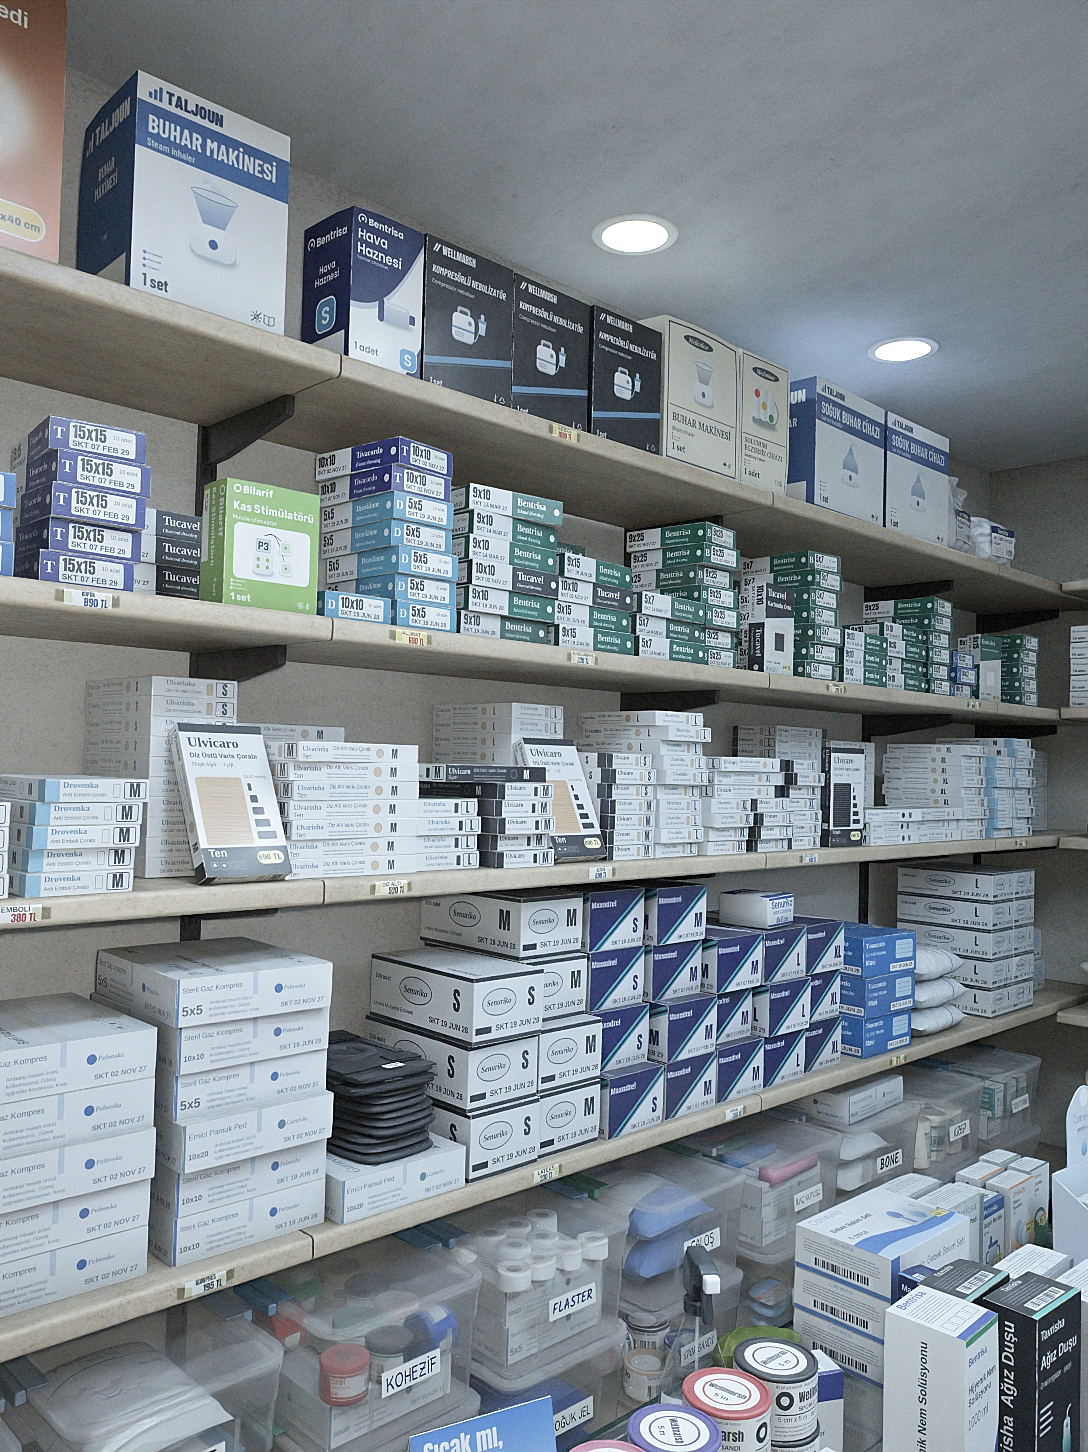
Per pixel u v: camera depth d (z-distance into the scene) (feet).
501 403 5.234
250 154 4.355
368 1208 4.649
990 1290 4.261
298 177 5.711
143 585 4.698
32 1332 3.696
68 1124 3.891
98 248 4.270
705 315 7.445
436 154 5.553
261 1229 4.390
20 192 3.763
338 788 4.641
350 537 5.003
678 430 6.119
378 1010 5.557
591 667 5.551
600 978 5.865
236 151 4.315
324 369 4.494
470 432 5.287
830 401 7.134
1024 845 8.980
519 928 5.510
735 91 4.972
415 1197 4.816
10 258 3.664
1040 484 10.762
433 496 4.930
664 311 7.397
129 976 4.431
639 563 6.613
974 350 7.936
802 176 5.669
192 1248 4.192
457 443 5.476
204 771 4.370
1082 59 4.687
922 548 7.853
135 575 4.674
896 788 8.793
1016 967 9.039
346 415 5.075
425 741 6.256
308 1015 4.510
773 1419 3.117
